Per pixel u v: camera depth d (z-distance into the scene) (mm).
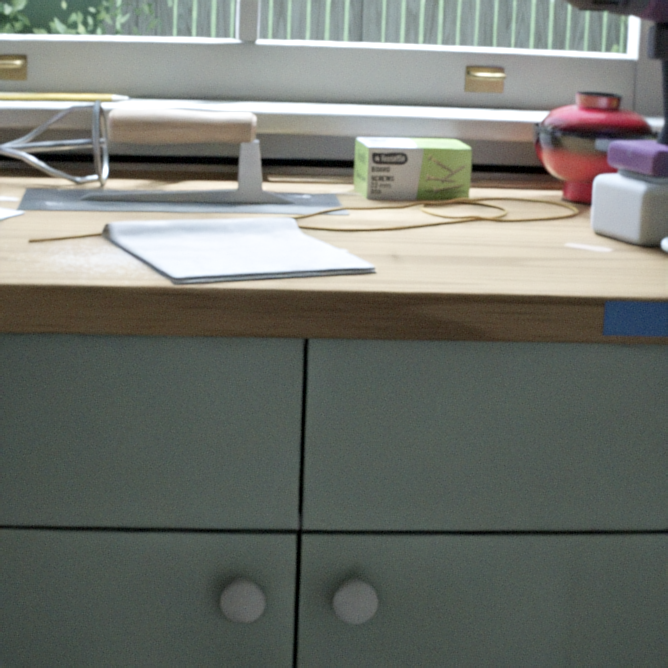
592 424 1148
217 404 1124
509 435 1145
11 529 1136
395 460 1143
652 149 1272
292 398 1127
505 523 1161
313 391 1127
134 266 1129
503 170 1721
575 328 1095
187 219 1321
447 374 1131
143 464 1131
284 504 1145
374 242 1251
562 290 1103
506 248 1248
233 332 1078
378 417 1135
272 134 1622
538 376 1136
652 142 1317
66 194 1420
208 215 1343
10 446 1121
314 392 1127
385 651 1179
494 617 1178
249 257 1153
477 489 1153
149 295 1068
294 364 1121
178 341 1111
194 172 1584
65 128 1530
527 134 1561
